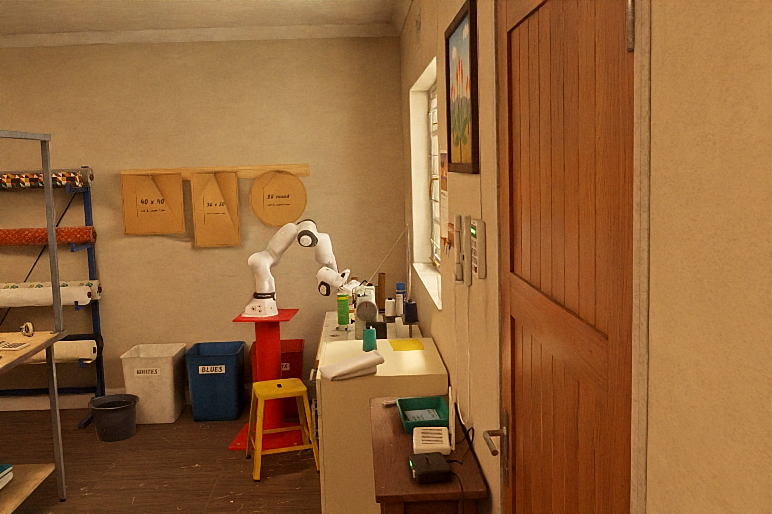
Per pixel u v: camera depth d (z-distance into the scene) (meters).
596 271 1.140
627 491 1.008
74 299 5.031
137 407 5.060
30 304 5.044
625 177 0.978
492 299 1.972
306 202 5.291
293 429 4.475
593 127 1.130
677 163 0.811
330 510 3.008
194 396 5.060
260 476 4.161
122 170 5.272
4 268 5.335
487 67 1.927
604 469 1.131
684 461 0.817
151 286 5.387
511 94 1.705
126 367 5.017
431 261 4.711
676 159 0.813
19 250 5.325
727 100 0.696
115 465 4.369
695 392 0.785
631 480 0.971
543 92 1.419
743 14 0.661
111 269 5.363
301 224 4.555
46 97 5.215
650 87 0.874
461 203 2.490
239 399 5.149
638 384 0.938
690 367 0.795
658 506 0.894
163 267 5.375
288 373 5.062
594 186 1.136
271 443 4.618
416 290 4.561
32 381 5.432
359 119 5.309
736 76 0.678
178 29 5.123
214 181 5.253
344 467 2.991
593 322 1.163
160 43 5.203
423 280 3.994
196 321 5.426
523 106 1.590
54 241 3.782
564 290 1.325
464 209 2.426
